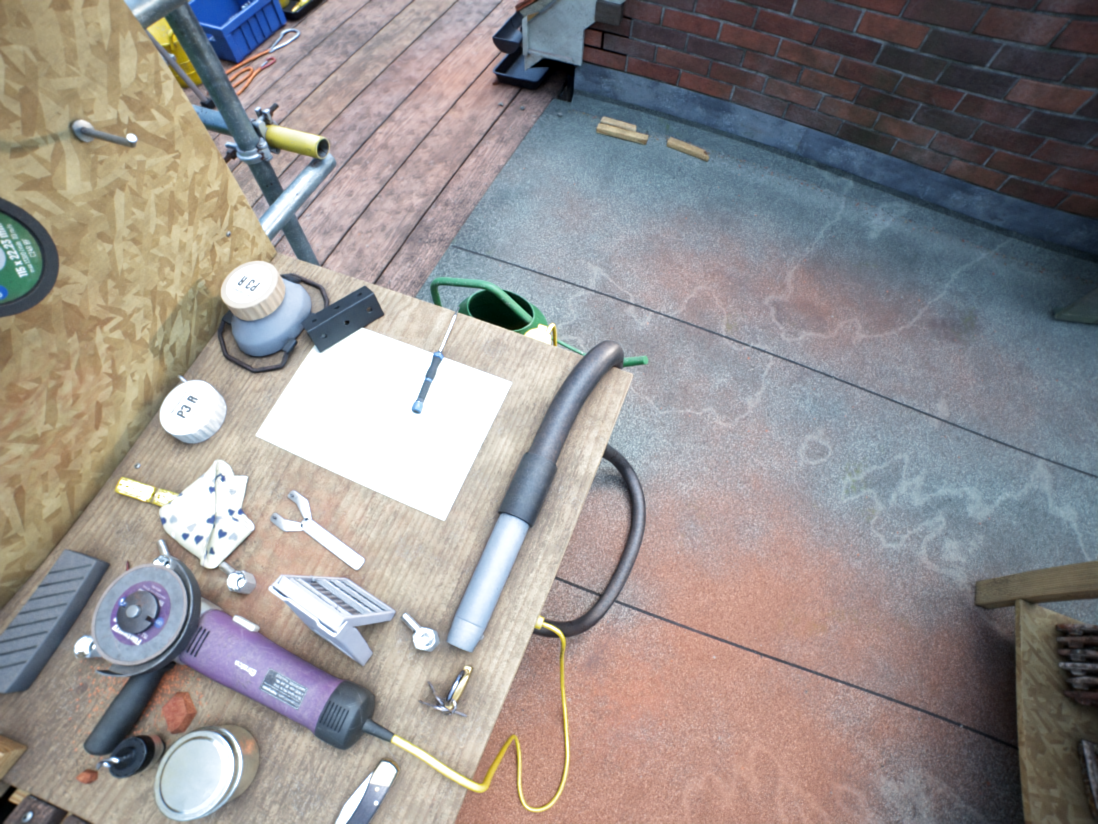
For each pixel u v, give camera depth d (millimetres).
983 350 1797
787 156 2127
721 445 1597
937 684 1305
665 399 1658
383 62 2423
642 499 1479
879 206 2097
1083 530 1508
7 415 528
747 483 1547
